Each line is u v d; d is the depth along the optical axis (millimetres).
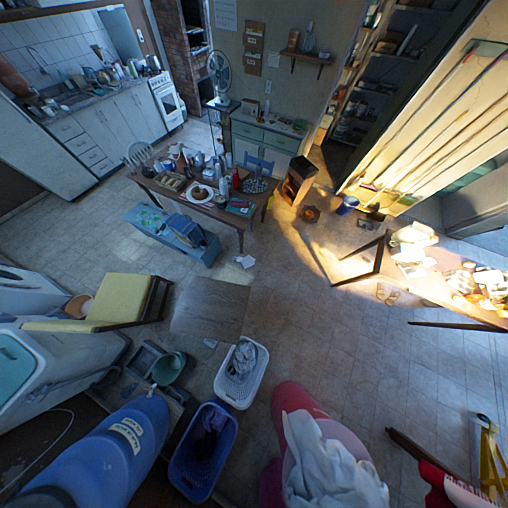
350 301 1849
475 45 1113
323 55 1397
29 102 1885
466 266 1220
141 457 805
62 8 1789
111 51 2259
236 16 1519
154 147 3028
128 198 2438
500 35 1057
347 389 1484
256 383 1279
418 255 1150
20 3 1550
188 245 1513
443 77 1282
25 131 1662
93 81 2047
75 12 1867
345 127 3005
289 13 1369
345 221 2382
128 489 693
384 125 1753
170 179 1488
